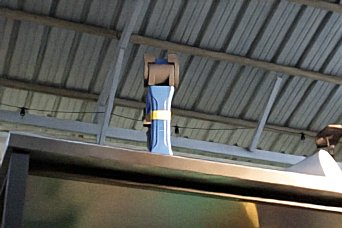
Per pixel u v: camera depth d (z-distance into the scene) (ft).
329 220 4.923
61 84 18.542
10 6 16.383
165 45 17.628
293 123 20.810
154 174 4.088
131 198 4.448
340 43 18.738
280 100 20.000
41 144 3.770
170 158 4.046
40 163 3.880
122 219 4.823
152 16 17.166
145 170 4.030
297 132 20.846
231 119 20.148
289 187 4.320
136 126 19.980
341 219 4.908
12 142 3.710
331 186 4.409
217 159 19.040
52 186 4.233
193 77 18.869
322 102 20.304
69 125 17.746
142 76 18.606
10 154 3.790
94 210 4.643
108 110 17.362
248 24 17.769
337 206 4.544
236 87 19.372
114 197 4.426
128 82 18.679
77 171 3.943
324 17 18.077
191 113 19.681
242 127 20.631
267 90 19.632
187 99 19.475
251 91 19.569
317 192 4.409
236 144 19.623
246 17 17.592
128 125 19.905
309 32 18.249
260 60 18.745
